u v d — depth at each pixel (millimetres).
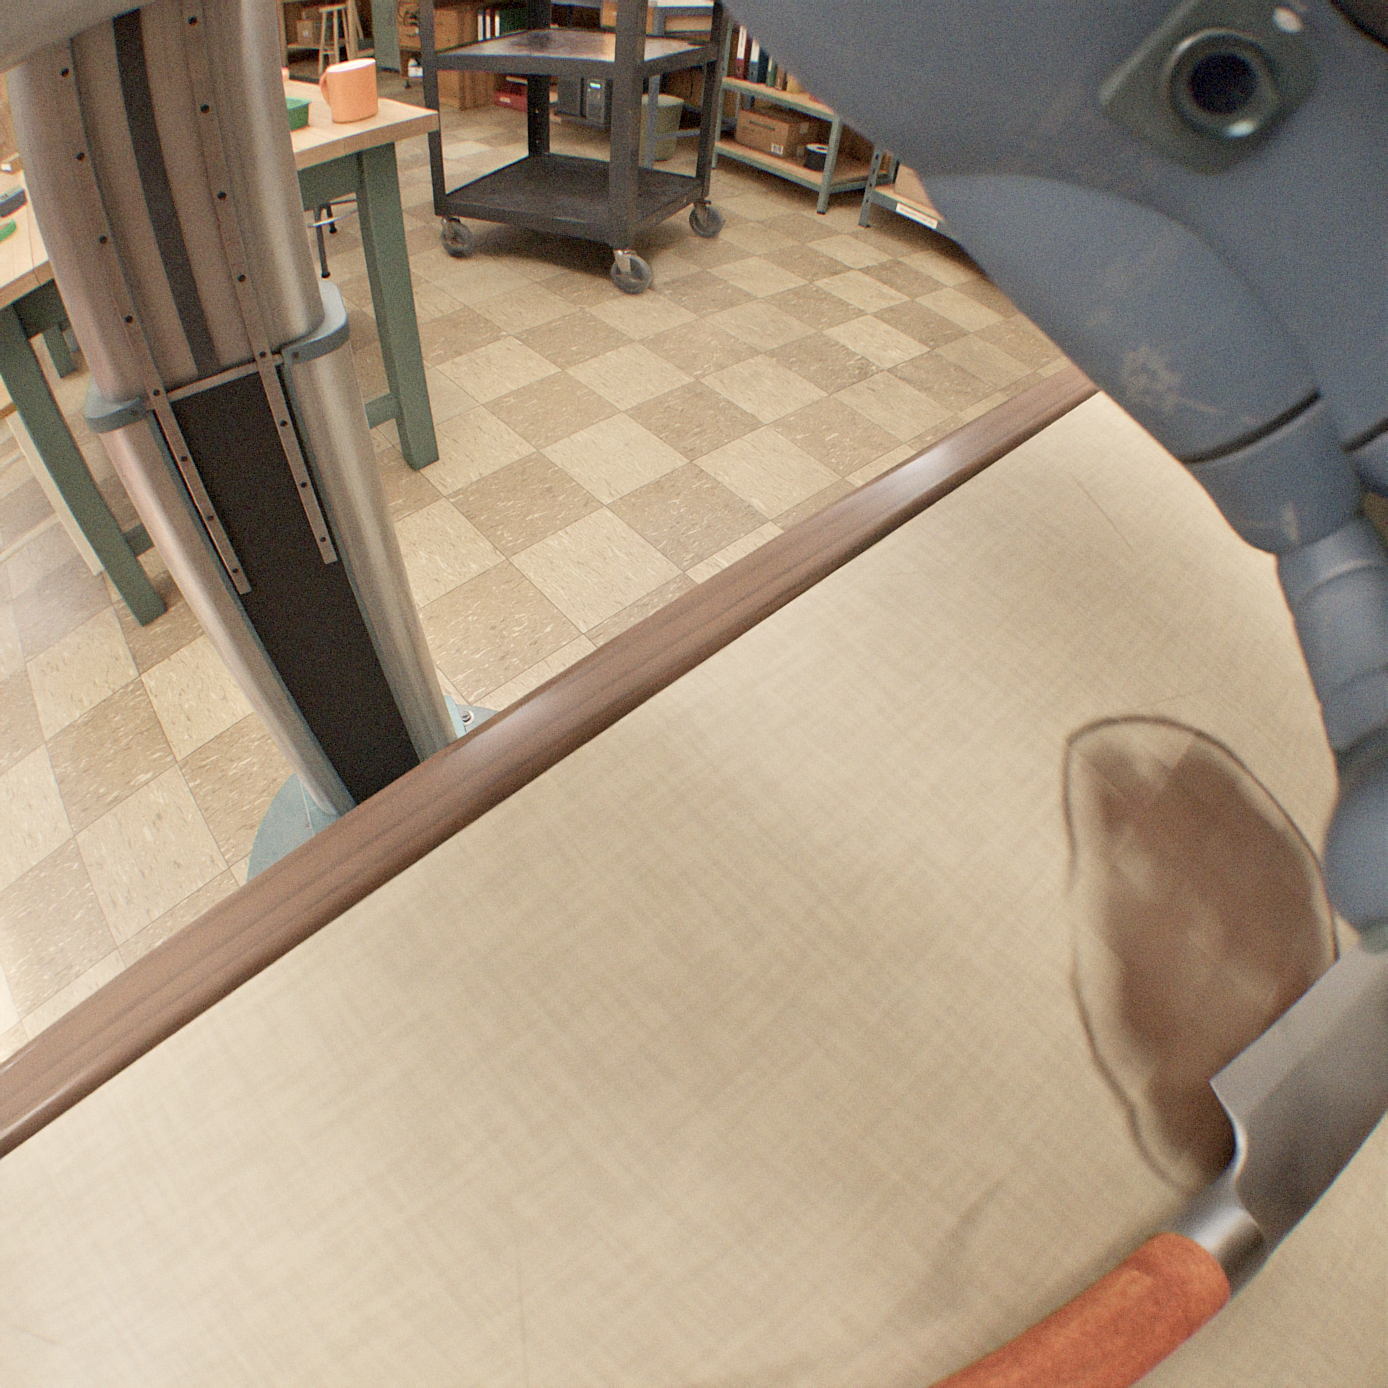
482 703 1214
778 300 2051
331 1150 105
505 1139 110
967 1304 98
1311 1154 99
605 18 2250
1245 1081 110
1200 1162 110
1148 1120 116
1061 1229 105
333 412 509
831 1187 110
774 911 137
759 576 182
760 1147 113
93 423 408
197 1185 97
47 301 749
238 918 125
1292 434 57
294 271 415
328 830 138
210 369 430
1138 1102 118
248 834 1048
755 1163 111
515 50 1587
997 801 153
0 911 906
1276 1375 79
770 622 174
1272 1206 94
